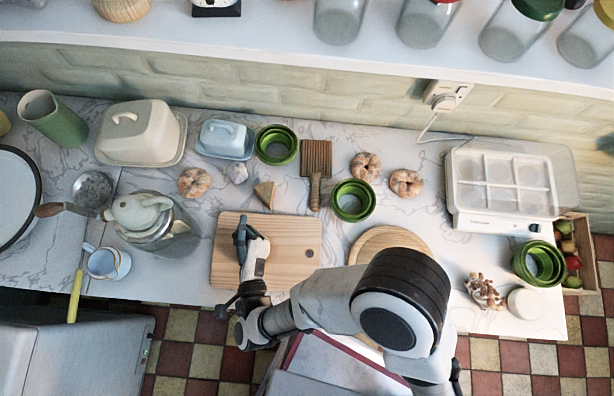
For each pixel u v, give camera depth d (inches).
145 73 32.17
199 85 33.20
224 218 32.19
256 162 35.03
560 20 16.62
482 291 29.20
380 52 15.52
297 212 33.45
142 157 33.06
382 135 36.55
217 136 32.73
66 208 19.78
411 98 31.90
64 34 15.42
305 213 33.44
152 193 25.16
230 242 31.48
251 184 34.23
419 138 34.49
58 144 33.88
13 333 29.47
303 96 33.15
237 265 30.82
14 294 55.28
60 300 61.92
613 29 13.25
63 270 30.95
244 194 33.86
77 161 34.40
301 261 31.13
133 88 34.64
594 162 40.31
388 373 29.11
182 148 34.54
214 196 33.69
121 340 48.19
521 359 61.32
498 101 31.19
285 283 30.45
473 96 30.73
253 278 26.24
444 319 14.76
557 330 30.70
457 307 31.07
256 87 32.59
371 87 30.84
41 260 31.16
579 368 61.04
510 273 32.23
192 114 36.58
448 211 34.01
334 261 32.02
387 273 13.81
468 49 15.75
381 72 15.97
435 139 36.30
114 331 46.00
